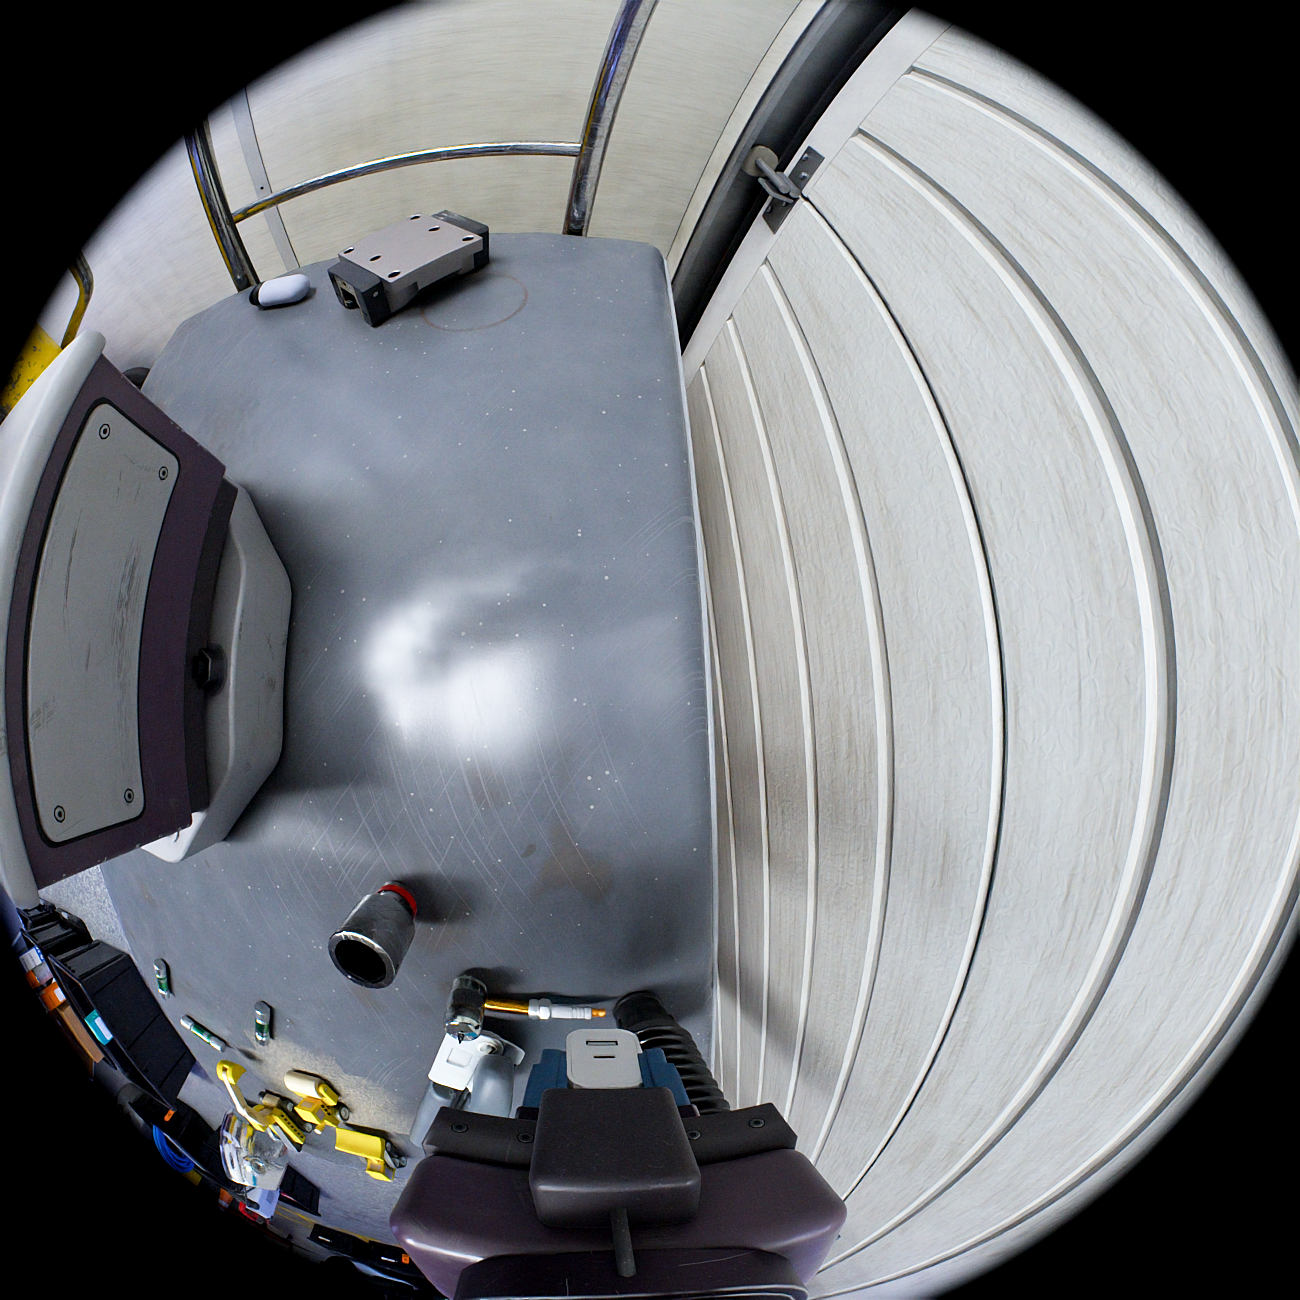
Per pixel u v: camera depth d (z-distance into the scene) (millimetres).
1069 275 55
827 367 263
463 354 195
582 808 200
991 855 171
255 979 121
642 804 208
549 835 194
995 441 148
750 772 486
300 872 150
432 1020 159
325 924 150
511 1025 173
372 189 259
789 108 110
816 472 310
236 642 116
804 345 285
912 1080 165
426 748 180
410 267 147
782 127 140
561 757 198
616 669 209
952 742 207
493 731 190
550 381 210
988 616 179
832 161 139
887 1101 178
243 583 117
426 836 176
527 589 201
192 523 84
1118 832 90
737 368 398
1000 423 141
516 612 198
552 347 211
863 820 289
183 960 94
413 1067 147
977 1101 96
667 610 219
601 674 207
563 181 393
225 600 113
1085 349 72
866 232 161
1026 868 142
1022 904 138
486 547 196
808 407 300
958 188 73
